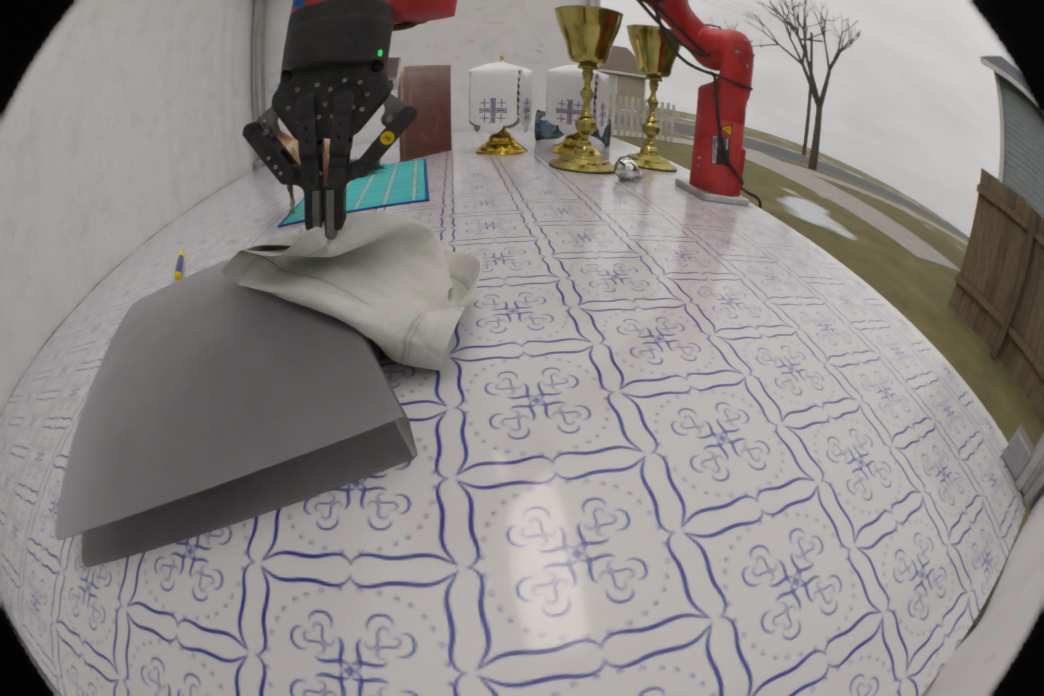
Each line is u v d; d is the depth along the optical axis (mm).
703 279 366
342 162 229
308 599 132
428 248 342
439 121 864
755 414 224
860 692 75
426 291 311
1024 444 113
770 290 360
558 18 554
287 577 139
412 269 330
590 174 706
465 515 175
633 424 220
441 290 309
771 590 134
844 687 81
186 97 623
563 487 188
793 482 181
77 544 102
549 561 157
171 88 537
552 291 335
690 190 651
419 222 329
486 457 202
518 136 1164
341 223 258
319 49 160
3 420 135
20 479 102
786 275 395
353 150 1119
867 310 348
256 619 118
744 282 369
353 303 234
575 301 323
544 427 218
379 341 227
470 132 1285
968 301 2063
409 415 223
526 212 501
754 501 175
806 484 179
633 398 236
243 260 284
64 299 337
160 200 645
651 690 107
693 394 239
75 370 237
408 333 228
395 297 296
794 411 225
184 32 465
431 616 135
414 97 767
